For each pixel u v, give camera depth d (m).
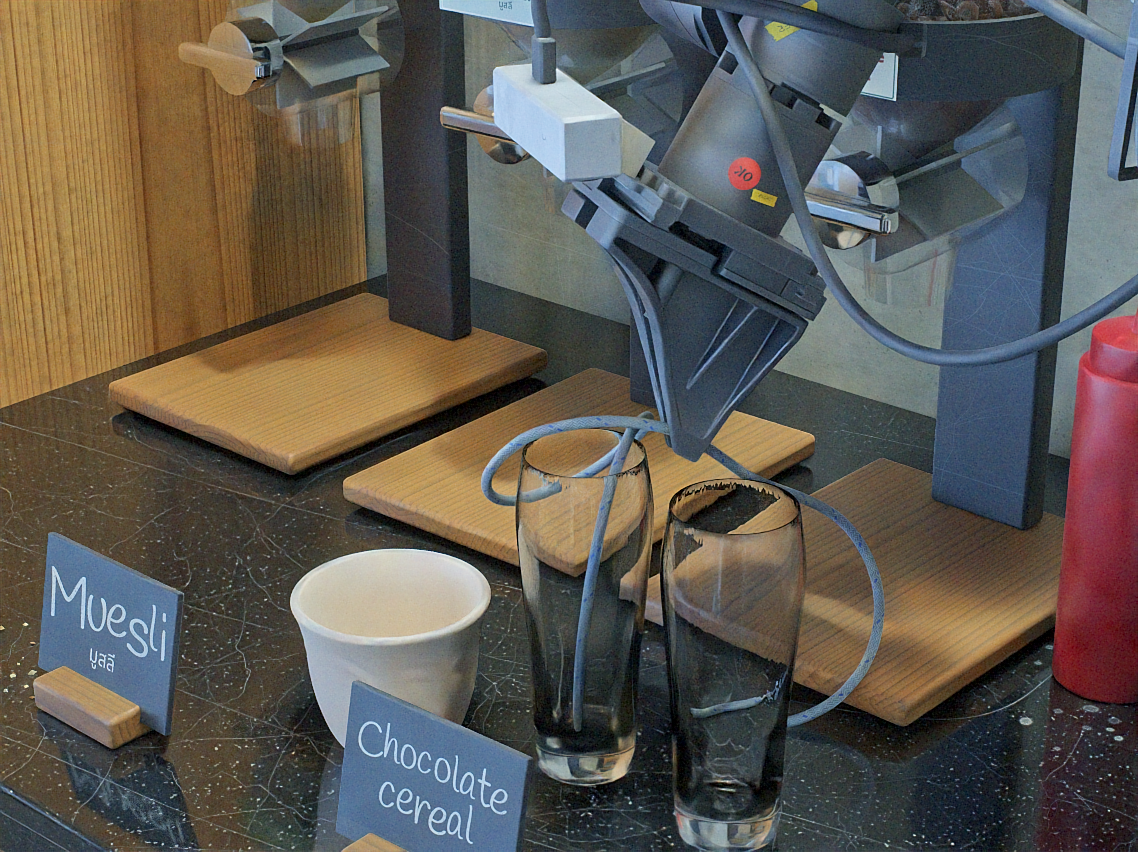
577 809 0.953
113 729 0.994
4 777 0.979
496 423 1.294
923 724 1.016
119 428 1.336
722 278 0.890
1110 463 0.984
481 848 0.870
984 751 0.994
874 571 1.012
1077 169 1.234
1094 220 1.237
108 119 1.443
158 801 0.960
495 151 1.133
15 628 1.105
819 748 0.997
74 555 1.023
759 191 0.879
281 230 1.584
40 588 1.145
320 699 0.982
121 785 0.972
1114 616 1.011
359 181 1.630
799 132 0.876
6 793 0.973
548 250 1.534
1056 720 1.018
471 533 1.168
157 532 1.204
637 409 1.313
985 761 0.986
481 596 0.979
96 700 1.008
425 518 1.188
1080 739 1.003
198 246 1.529
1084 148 1.227
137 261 1.492
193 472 1.277
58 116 1.412
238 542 1.193
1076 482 1.004
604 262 1.502
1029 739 1.003
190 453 1.301
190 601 1.131
